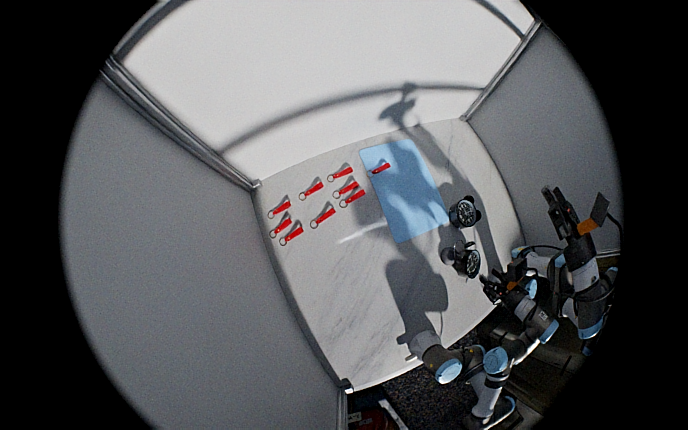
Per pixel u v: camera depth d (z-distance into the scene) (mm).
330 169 592
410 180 580
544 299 586
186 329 126
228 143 342
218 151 345
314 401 265
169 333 95
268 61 198
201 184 290
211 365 125
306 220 557
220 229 321
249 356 210
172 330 102
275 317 381
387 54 258
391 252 535
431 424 750
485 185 585
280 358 289
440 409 824
